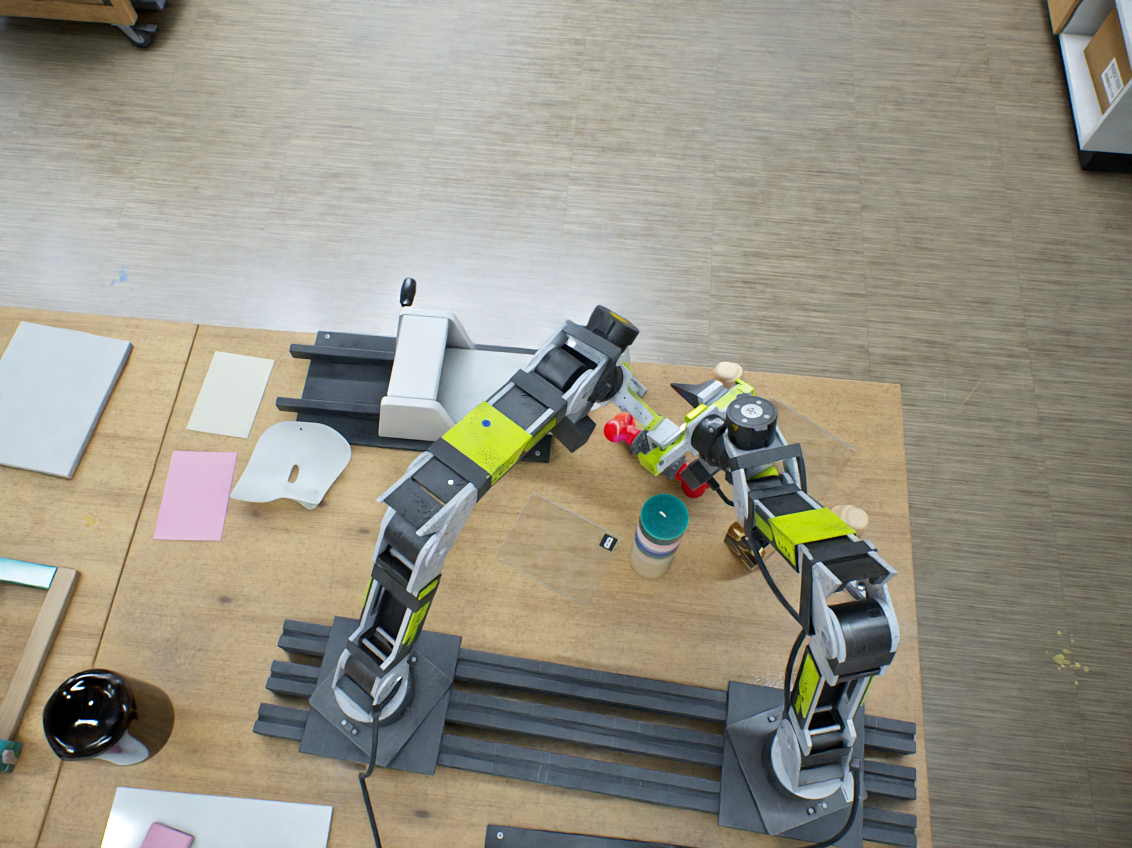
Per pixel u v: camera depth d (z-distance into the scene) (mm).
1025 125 2875
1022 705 2119
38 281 2629
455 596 1324
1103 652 2171
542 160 2817
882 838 1149
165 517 1374
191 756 1231
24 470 1410
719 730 1244
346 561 1347
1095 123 2738
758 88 2944
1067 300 2595
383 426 1383
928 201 2747
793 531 942
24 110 2908
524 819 1196
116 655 1288
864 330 2554
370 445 1419
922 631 2193
